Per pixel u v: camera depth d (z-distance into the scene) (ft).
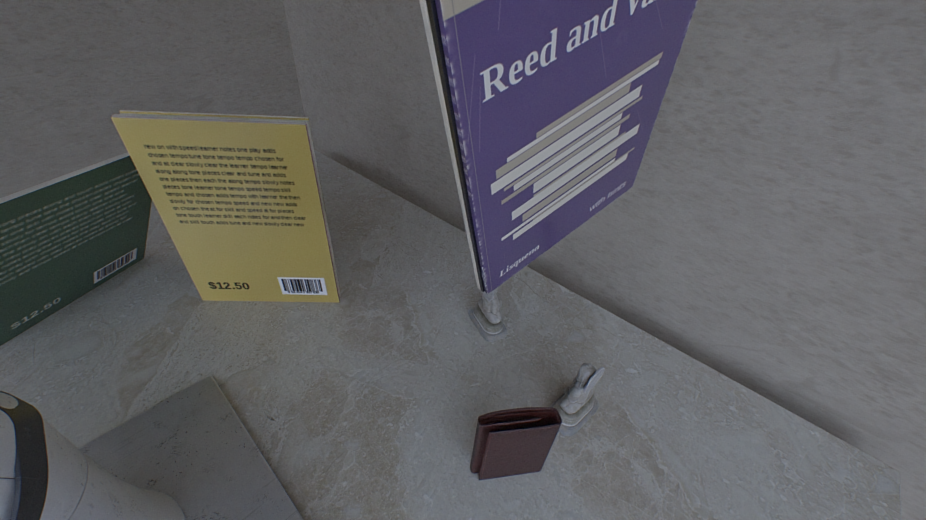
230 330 1.908
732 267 1.769
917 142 1.227
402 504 1.324
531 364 1.828
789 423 1.643
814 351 1.672
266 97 3.909
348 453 1.454
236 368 1.733
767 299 1.720
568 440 1.536
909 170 1.263
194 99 3.480
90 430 1.478
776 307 1.707
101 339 1.827
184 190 1.656
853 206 1.394
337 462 1.426
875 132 1.282
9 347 1.766
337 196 3.066
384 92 3.085
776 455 1.527
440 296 2.180
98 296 2.053
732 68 1.478
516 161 0.925
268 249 1.865
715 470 1.468
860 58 1.240
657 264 2.025
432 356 1.839
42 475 0.772
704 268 1.861
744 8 1.386
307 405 1.604
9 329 1.739
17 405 0.775
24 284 1.615
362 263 2.389
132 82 3.126
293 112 4.176
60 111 2.910
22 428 0.749
